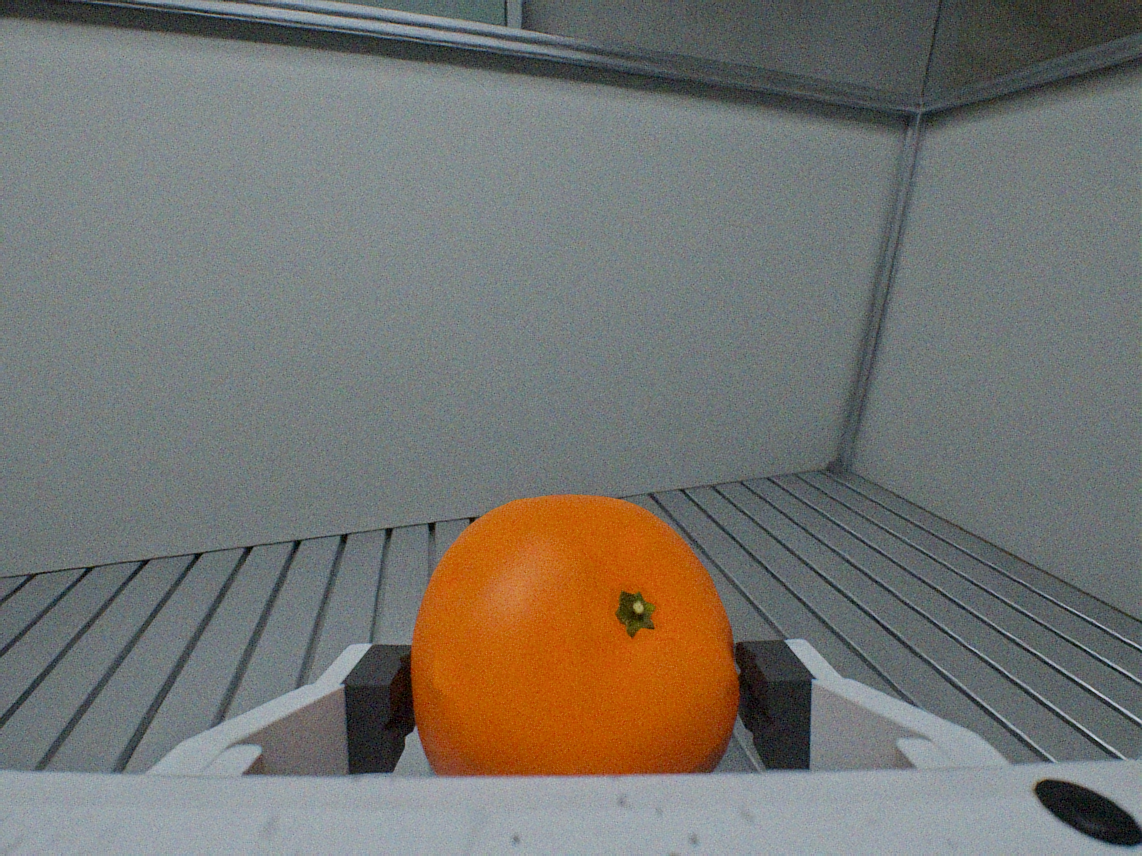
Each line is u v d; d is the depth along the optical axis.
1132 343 0.488
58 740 0.356
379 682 0.086
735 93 0.599
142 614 0.480
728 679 0.087
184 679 0.408
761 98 0.611
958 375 0.663
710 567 0.579
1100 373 0.515
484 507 0.680
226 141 0.465
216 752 0.067
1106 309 0.505
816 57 1.020
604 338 0.652
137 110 0.438
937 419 0.696
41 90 0.413
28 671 0.409
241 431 0.554
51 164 0.431
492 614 0.081
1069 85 0.518
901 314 0.738
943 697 0.406
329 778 0.054
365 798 0.051
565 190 0.576
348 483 0.611
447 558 0.095
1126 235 0.485
